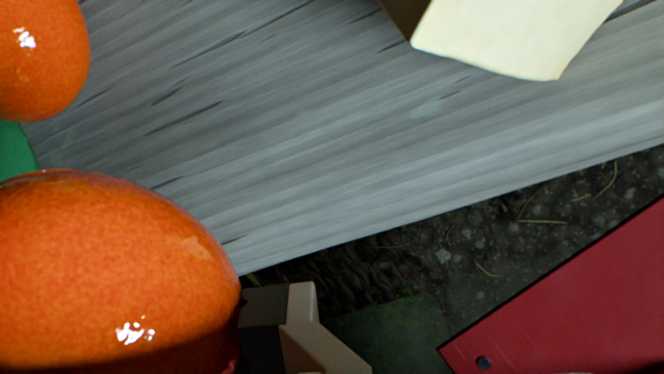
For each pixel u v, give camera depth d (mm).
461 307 1185
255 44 305
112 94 343
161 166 344
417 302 1216
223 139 325
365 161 300
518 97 267
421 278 1200
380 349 1271
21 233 154
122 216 159
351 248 1241
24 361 156
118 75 339
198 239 168
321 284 1286
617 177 1030
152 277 157
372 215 307
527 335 1139
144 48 329
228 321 170
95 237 155
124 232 158
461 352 1194
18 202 158
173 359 161
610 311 1075
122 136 348
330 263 1266
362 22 283
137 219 160
